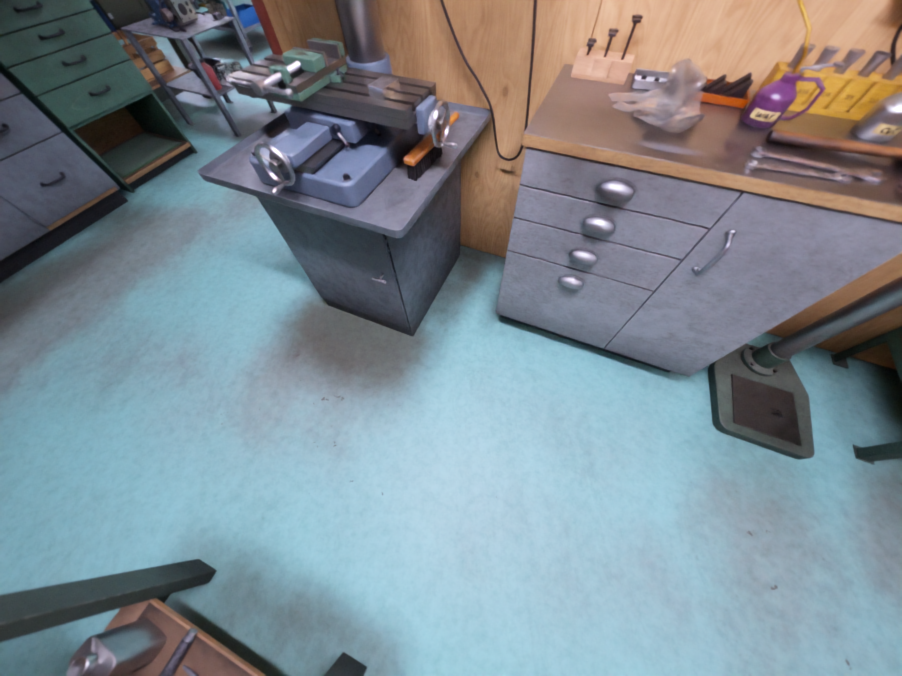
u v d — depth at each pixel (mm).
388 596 990
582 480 1162
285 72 748
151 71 2315
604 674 895
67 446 1244
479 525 1089
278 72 754
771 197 667
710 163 675
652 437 1243
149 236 1896
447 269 1659
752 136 732
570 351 1452
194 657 763
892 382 1358
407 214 872
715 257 777
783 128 750
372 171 889
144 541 1074
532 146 768
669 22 824
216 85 2317
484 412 1302
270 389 1364
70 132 1789
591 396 1335
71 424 1290
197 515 1113
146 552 1057
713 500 1124
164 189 2148
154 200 2084
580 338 1333
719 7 773
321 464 1200
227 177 974
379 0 1030
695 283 903
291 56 789
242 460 1210
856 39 734
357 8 835
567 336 1358
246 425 1282
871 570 1016
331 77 841
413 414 1300
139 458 1217
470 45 1031
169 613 807
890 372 1383
